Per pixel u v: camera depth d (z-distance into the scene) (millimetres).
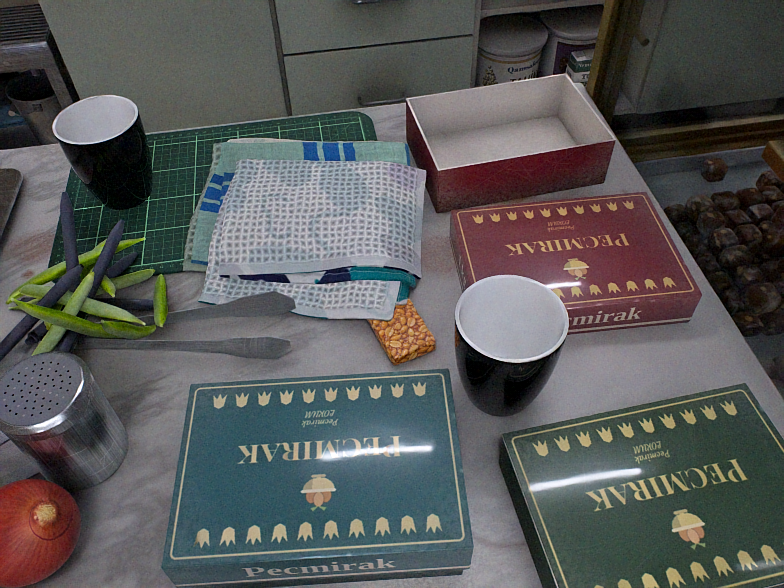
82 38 1712
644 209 667
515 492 500
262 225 667
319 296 646
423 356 606
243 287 658
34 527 440
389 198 683
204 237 676
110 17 1684
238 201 681
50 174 791
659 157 920
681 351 602
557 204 676
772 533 455
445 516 447
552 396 576
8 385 483
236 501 458
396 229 670
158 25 1717
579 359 600
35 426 461
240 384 520
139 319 574
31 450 481
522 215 667
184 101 1887
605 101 875
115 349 621
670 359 597
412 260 662
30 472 522
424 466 471
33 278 615
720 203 797
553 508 470
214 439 489
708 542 452
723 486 477
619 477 484
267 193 688
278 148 736
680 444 499
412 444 482
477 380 514
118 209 737
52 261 693
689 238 797
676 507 468
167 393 589
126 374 603
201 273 681
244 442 487
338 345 617
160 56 1779
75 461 501
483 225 659
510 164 700
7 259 702
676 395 573
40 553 445
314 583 477
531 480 484
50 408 469
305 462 476
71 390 479
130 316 573
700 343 607
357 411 501
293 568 443
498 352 587
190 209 739
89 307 578
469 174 697
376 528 443
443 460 474
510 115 818
